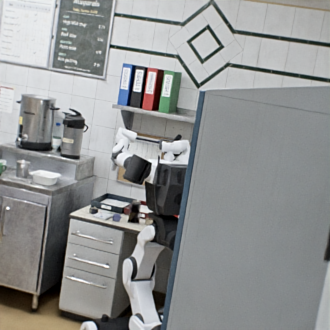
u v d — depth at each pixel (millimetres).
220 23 4364
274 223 1817
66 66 4717
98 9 4589
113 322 3804
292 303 1831
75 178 4463
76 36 4664
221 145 1834
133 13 4534
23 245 4146
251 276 1856
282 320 1846
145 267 3737
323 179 1762
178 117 4259
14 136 4934
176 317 1941
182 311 1933
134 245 4317
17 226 4141
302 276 1813
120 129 3878
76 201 4486
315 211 1780
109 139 4707
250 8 4292
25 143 4548
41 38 4747
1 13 4812
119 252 4030
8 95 4903
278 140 1785
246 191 1829
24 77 4846
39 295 4548
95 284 4049
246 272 1859
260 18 4281
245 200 1834
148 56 4541
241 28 4326
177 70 4492
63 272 4165
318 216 1779
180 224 1904
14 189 4136
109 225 4034
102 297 4104
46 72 4788
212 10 4368
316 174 1766
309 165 1769
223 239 1867
